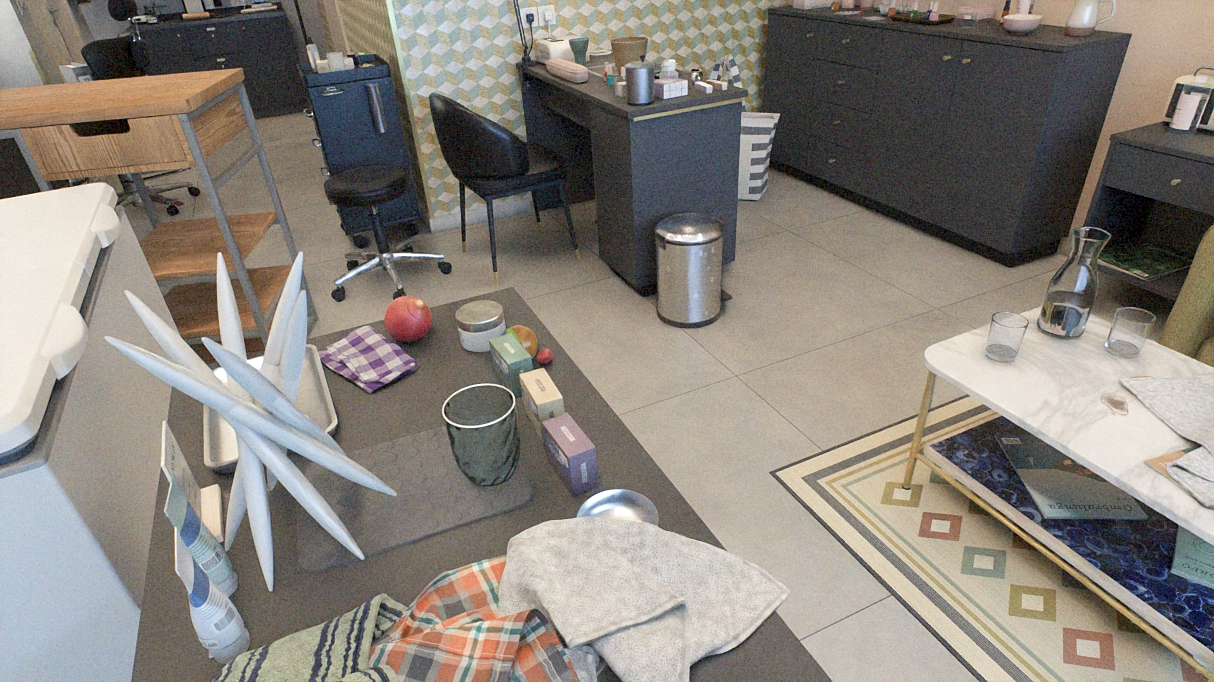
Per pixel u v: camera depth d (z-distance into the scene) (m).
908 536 1.708
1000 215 2.772
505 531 0.742
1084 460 1.311
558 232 3.503
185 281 2.222
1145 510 1.542
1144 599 1.354
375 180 2.828
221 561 0.674
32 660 1.012
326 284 3.165
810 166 3.725
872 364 2.346
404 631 0.637
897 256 3.023
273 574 0.713
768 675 0.585
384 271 3.244
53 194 1.641
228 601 0.616
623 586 0.624
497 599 0.662
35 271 1.248
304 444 0.687
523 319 1.131
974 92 2.730
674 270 2.514
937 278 2.829
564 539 0.659
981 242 2.886
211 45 5.743
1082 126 2.605
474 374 1.003
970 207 2.888
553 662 0.577
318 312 2.936
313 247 3.550
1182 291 1.849
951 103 2.837
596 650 0.589
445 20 3.167
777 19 3.649
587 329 2.668
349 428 0.914
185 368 0.600
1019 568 1.607
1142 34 2.456
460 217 3.622
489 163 2.770
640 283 2.796
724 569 0.668
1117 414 1.406
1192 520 1.166
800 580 1.625
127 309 1.502
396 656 0.592
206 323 2.368
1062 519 1.536
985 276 2.817
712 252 2.482
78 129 2.127
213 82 2.159
